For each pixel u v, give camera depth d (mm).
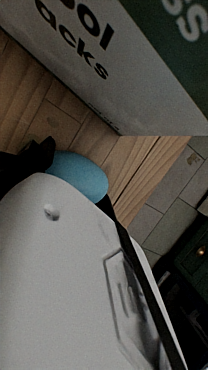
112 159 178
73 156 126
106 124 164
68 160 120
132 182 193
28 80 136
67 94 146
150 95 68
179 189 1355
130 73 64
